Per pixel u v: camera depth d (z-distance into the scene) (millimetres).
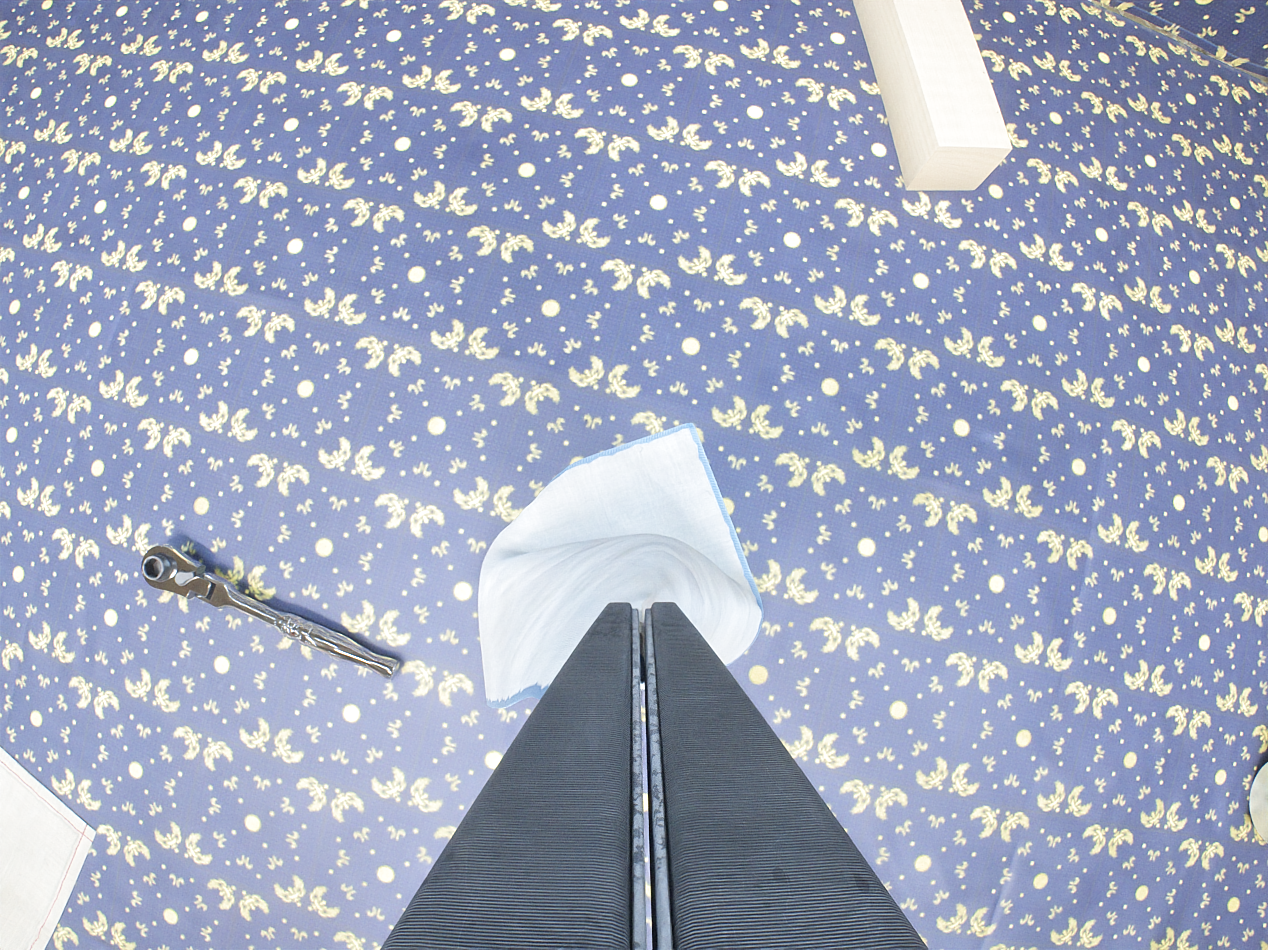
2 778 343
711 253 397
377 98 408
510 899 56
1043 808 357
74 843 340
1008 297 398
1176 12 418
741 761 75
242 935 338
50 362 381
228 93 408
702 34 419
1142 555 379
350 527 372
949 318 395
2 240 392
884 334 393
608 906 56
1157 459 387
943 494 381
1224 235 411
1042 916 348
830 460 382
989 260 401
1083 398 391
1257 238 412
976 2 431
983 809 357
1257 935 346
